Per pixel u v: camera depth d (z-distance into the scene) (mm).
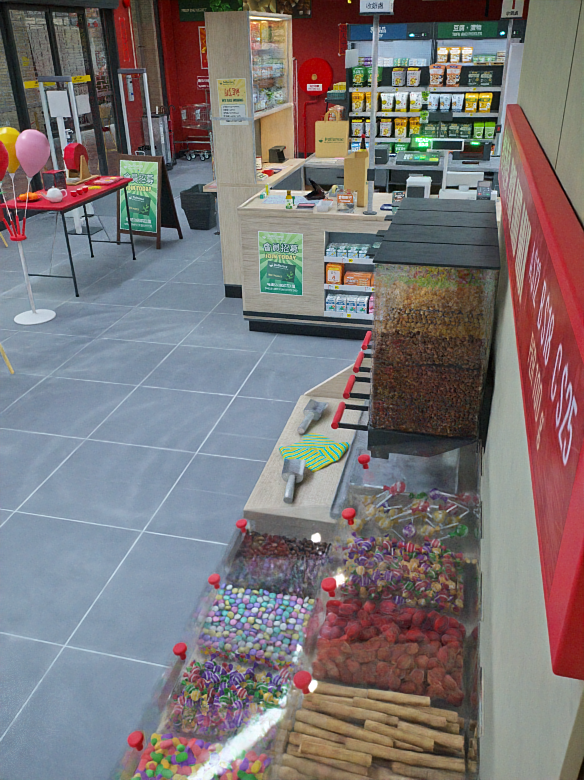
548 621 420
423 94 7717
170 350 4462
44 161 4503
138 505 2978
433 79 7662
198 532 2807
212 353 4406
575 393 403
